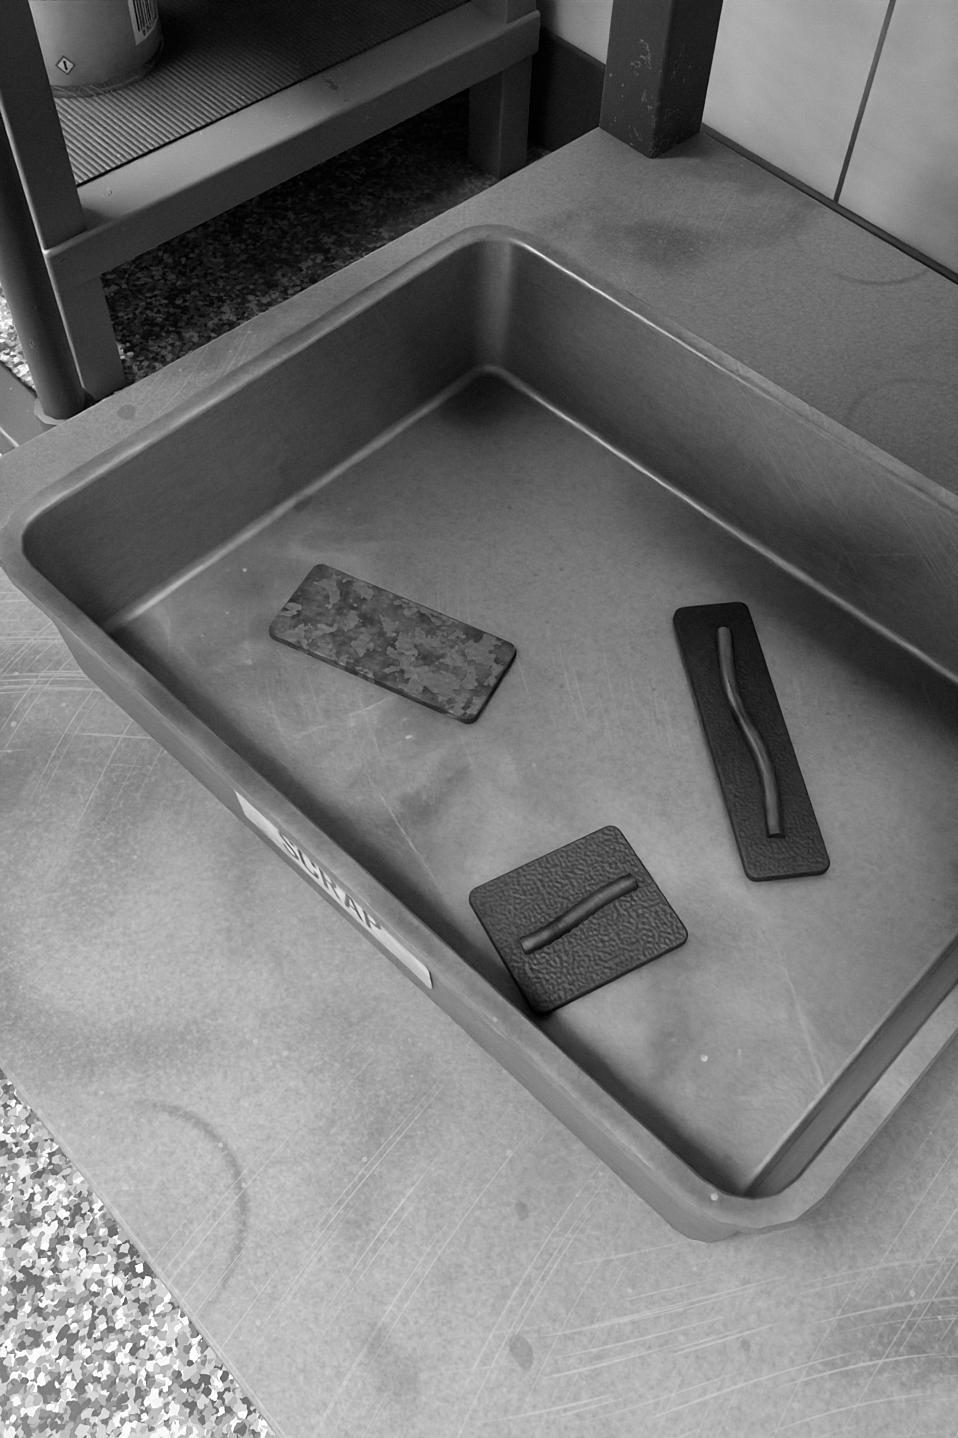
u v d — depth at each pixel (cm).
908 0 76.4
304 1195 40.5
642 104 68.4
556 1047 36.1
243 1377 37.8
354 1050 43.1
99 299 82.9
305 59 89.3
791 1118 41.9
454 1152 41.4
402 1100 42.2
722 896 46.1
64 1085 42.2
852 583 52.4
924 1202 41.0
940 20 75.6
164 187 81.6
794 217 67.8
